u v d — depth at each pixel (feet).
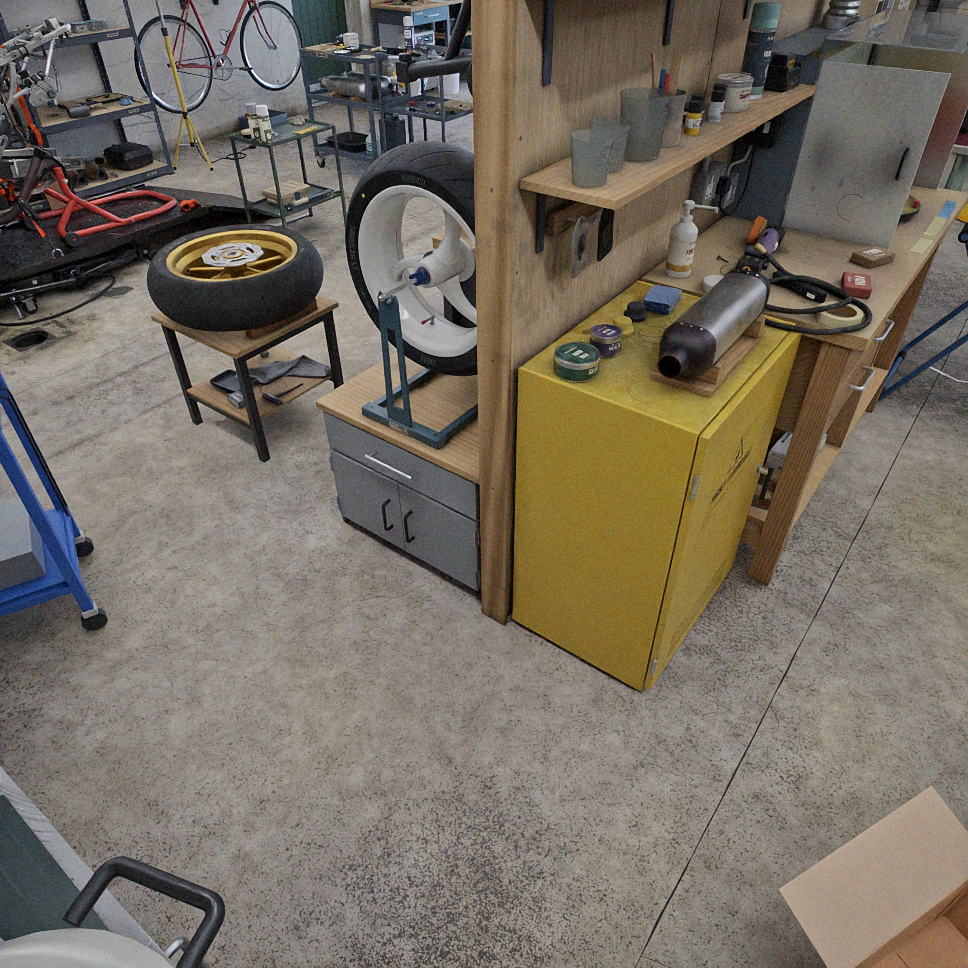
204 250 9.122
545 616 6.904
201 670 6.931
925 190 8.361
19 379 11.053
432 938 5.154
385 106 16.763
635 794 5.946
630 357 5.540
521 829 5.738
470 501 6.695
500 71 4.192
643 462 5.173
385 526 7.642
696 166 6.824
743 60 6.074
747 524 7.492
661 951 5.076
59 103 17.215
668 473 5.087
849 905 4.451
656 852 5.590
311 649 7.105
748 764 6.135
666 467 5.070
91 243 13.271
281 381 9.821
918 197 8.184
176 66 18.796
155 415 10.262
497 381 5.533
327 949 5.109
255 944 5.138
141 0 18.458
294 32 22.211
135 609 7.523
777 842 5.638
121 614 7.474
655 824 5.756
